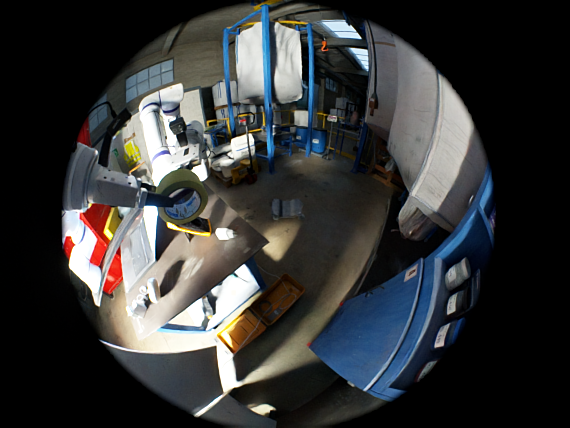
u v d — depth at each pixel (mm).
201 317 723
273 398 326
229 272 415
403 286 310
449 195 229
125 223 531
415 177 385
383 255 1194
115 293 679
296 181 2338
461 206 177
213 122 5092
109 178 70
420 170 317
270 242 1494
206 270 414
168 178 181
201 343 696
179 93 380
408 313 185
